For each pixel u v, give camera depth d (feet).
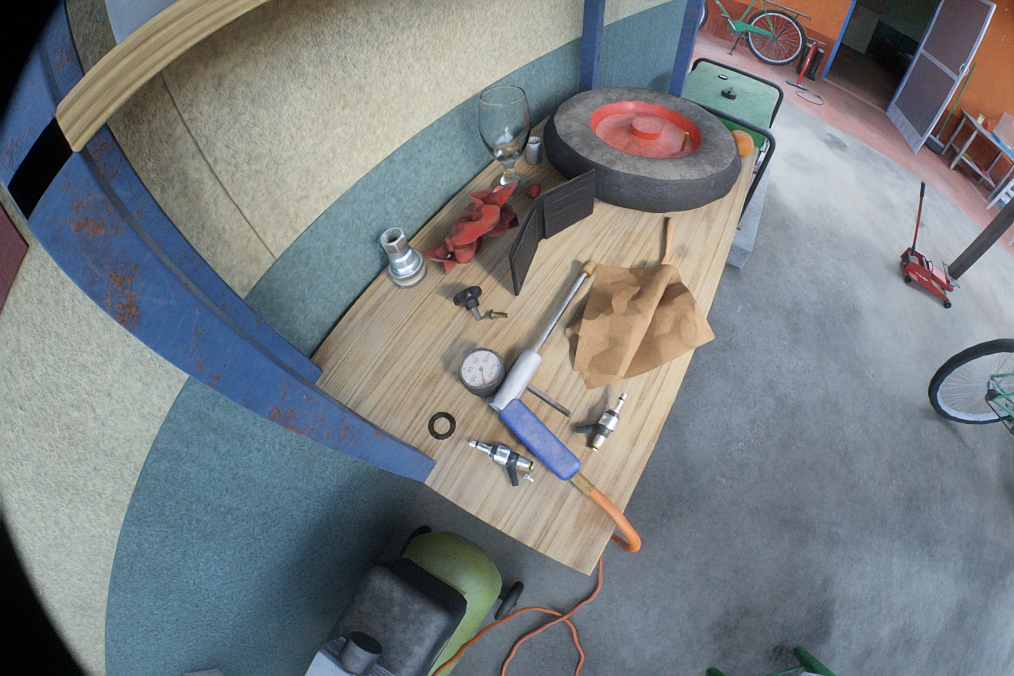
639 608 2.891
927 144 9.212
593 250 1.840
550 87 2.409
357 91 1.127
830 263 5.331
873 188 6.798
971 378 4.347
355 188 1.373
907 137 8.847
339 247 1.435
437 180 1.867
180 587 0.721
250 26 0.572
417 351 1.507
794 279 5.076
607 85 3.283
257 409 0.450
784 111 8.185
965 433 3.818
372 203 1.510
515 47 1.838
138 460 0.619
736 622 2.780
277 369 0.475
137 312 0.214
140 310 0.218
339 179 1.280
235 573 1.139
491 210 1.687
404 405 1.382
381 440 0.863
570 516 1.219
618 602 2.921
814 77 10.157
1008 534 2.754
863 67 14.029
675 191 1.807
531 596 2.913
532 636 2.691
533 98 2.297
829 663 2.364
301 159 1.058
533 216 1.594
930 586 2.661
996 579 2.376
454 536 2.539
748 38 9.788
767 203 5.932
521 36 1.821
